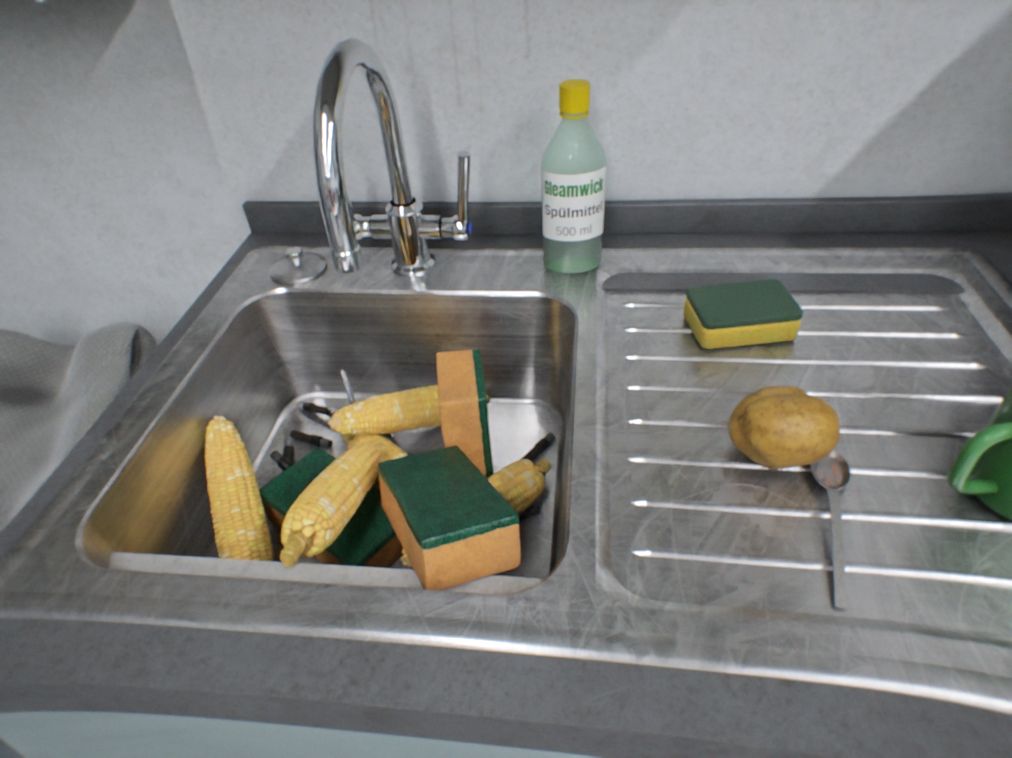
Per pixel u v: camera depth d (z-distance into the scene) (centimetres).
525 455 75.3
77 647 46.2
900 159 76.1
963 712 39.8
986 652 42.0
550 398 82.1
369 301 78.3
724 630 43.6
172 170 88.1
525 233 85.5
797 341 66.4
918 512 50.4
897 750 38.4
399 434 80.7
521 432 79.6
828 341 66.1
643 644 43.1
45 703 46.5
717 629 43.7
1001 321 65.7
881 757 38.1
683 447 56.6
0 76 83.3
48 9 77.6
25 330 109.7
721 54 71.4
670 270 76.8
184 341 71.7
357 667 43.6
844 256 76.3
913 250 76.0
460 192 73.7
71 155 88.6
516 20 71.7
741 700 40.5
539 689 41.7
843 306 69.9
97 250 97.8
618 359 66.0
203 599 47.9
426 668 43.2
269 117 81.9
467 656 43.6
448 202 85.2
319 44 75.8
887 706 40.0
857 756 38.1
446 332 79.4
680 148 78.1
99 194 91.8
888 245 77.9
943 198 77.1
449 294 76.4
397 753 51.1
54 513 54.8
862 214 78.8
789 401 50.9
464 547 50.5
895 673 40.9
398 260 78.9
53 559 51.5
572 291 74.7
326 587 47.9
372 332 80.8
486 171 82.7
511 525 51.6
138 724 53.1
